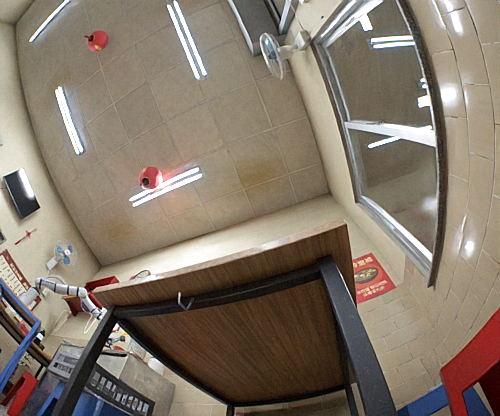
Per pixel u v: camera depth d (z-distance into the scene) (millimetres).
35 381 660
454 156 485
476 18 166
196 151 2570
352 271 423
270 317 481
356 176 1659
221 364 596
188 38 1968
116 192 2788
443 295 683
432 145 626
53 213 2589
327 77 1377
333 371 638
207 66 2153
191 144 2535
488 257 393
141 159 2602
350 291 448
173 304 431
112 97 2245
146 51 2029
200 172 2642
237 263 413
